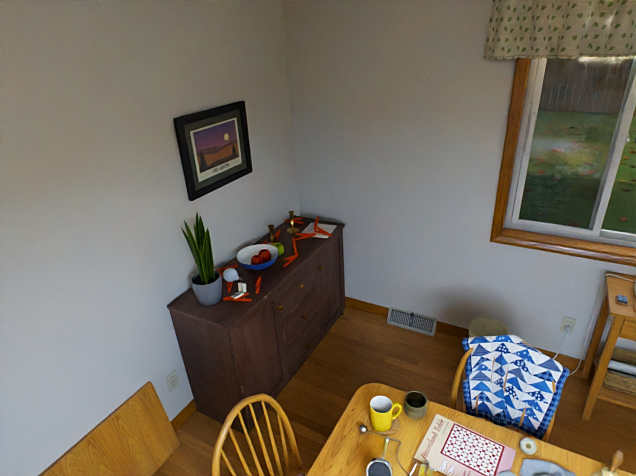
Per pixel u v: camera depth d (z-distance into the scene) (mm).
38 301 1592
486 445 1387
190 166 2112
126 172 1828
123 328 1961
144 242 1980
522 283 2590
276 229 2899
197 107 2121
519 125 2224
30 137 1467
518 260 2539
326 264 2815
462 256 2710
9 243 1468
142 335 2069
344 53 2516
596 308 2434
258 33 2431
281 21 2600
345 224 3058
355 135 2713
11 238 1471
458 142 2413
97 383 1889
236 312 2063
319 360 2843
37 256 1560
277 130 2769
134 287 1975
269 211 2855
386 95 2501
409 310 3109
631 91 1982
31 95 1447
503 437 1416
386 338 3007
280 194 2937
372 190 2826
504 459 1340
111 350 1924
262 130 2627
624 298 2033
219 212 2408
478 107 2282
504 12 1965
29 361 1603
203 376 2294
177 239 2160
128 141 1810
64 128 1564
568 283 2452
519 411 1666
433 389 2568
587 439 2213
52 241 1599
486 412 1726
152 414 2148
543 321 2629
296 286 2481
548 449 1368
